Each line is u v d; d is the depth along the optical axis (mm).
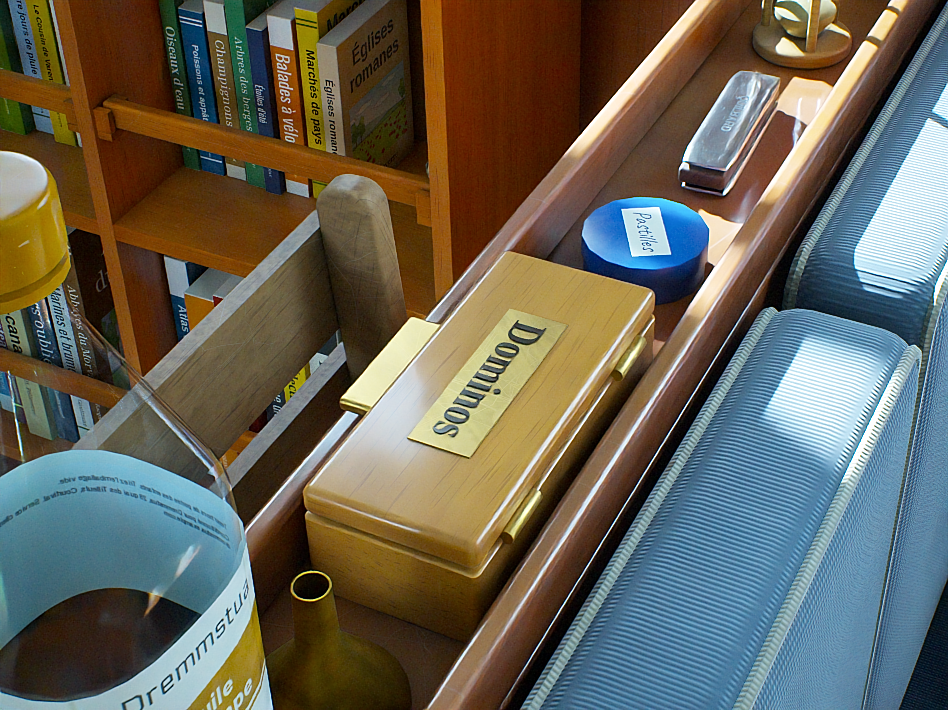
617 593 608
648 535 632
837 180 858
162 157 1583
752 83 873
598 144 808
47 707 377
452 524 576
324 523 599
